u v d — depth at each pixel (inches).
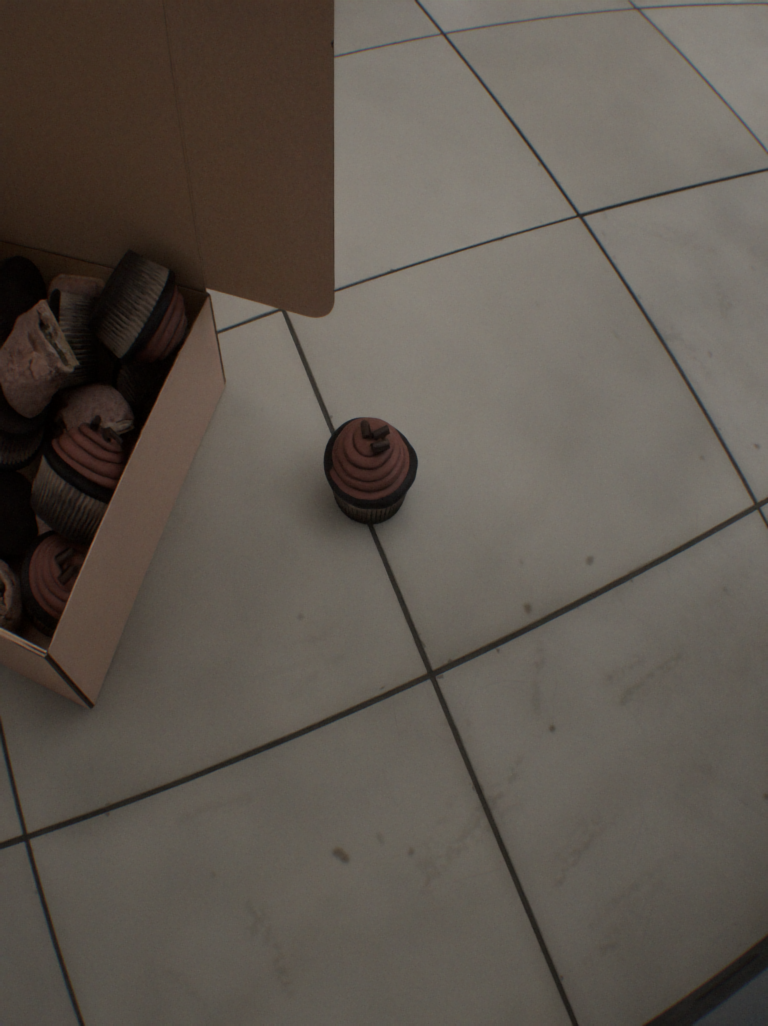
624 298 27.12
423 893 18.63
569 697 20.94
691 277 27.78
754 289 27.74
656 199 29.57
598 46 34.41
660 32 35.71
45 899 18.08
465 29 34.44
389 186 29.16
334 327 26.11
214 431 24.29
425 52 33.32
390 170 29.56
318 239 18.75
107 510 18.70
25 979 17.00
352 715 20.65
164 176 18.58
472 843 19.21
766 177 30.87
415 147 30.22
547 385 25.34
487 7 35.44
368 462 21.30
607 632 21.76
